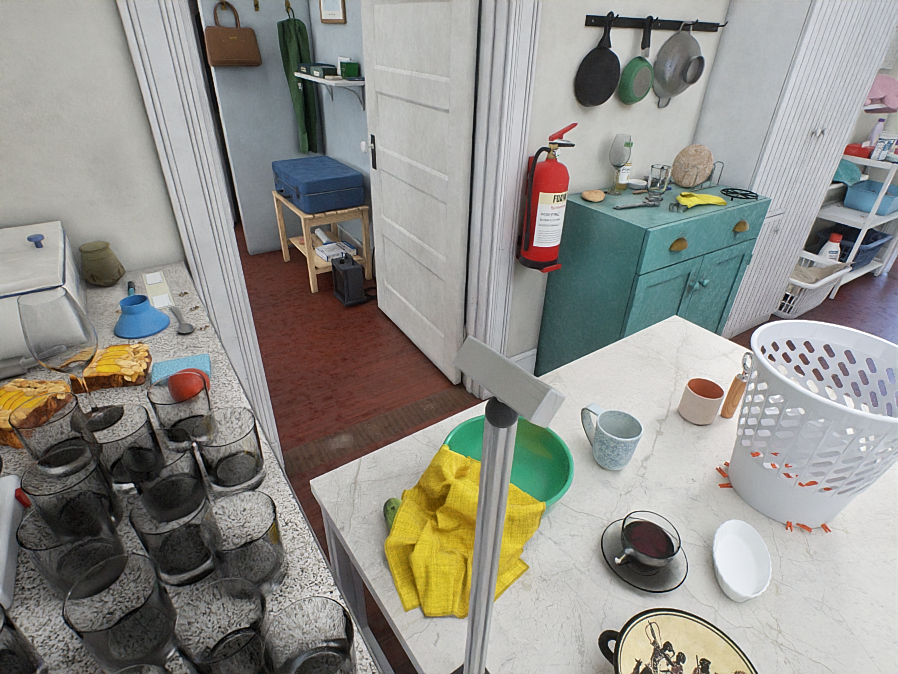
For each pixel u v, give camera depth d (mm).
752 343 856
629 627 670
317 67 2803
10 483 636
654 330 1474
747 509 925
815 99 2094
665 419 1136
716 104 2177
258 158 3370
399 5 1938
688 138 2287
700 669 651
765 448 853
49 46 1001
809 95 2053
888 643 724
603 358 1340
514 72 1603
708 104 2205
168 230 1278
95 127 1101
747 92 2060
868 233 3365
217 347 984
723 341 1432
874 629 741
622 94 1887
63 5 985
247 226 3538
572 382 1245
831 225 3727
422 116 2007
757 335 879
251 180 3411
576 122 1869
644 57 1906
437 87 1845
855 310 3176
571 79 1763
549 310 2237
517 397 356
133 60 1069
